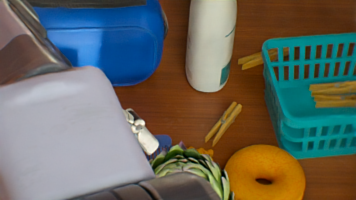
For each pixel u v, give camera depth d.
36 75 0.379
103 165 0.339
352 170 1.104
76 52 1.109
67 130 0.354
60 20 1.095
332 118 1.053
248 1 1.311
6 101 0.366
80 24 1.099
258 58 1.215
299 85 1.192
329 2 1.319
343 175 1.098
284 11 1.300
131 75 1.147
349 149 1.114
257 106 1.170
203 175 0.930
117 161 0.340
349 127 1.148
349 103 1.166
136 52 1.122
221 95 1.180
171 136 1.128
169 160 0.942
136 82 1.168
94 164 0.339
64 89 0.371
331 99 1.171
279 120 1.095
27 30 0.446
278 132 1.119
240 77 1.205
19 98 0.366
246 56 1.217
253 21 1.282
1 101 0.366
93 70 0.383
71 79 0.375
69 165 0.339
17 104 0.365
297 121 1.047
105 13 1.106
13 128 0.355
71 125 0.356
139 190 0.314
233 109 1.154
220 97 1.178
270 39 1.140
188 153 0.957
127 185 0.336
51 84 0.370
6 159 0.345
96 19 1.102
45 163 0.340
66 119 0.359
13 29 0.447
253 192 1.024
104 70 1.135
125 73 1.142
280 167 1.054
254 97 1.181
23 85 0.372
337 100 1.165
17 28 0.447
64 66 0.387
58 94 0.369
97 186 0.330
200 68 1.149
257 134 1.137
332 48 1.252
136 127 0.699
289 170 1.047
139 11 1.110
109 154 0.343
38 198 0.326
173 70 1.208
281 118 1.064
